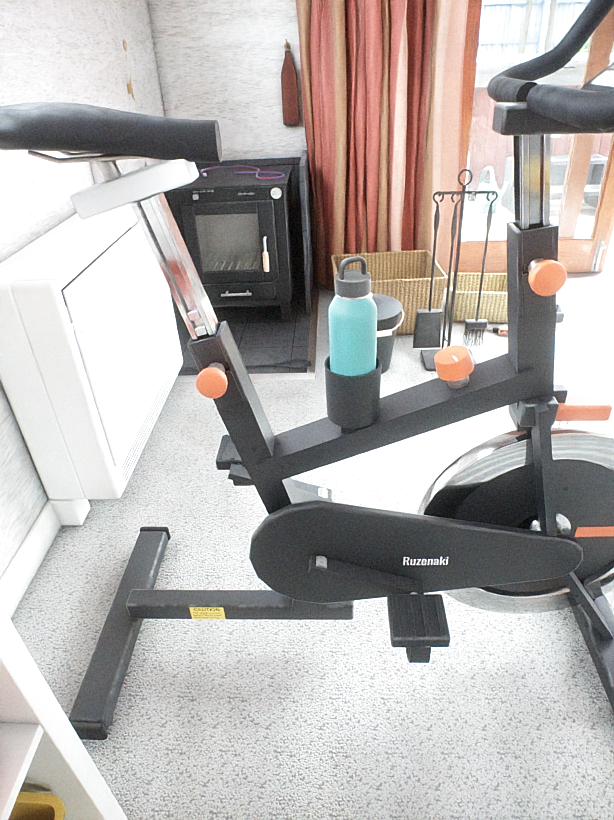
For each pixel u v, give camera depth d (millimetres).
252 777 933
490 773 919
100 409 1294
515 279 715
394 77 2197
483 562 931
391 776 924
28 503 1334
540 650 1106
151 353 1656
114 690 1017
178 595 1130
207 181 2217
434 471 1590
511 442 867
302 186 2213
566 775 909
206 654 1134
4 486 1237
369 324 749
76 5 1606
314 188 2523
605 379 1969
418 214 2594
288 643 1148
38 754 685
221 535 1416
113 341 1373
